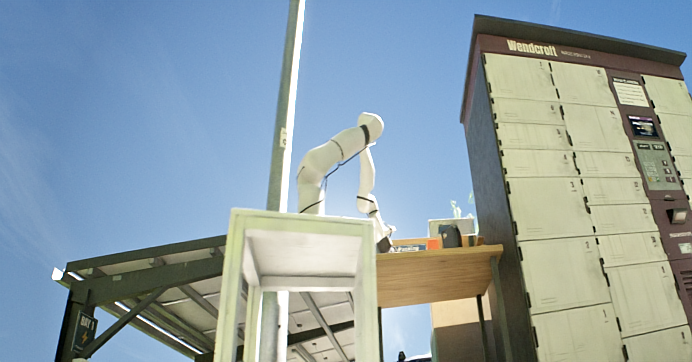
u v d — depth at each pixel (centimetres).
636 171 196.3
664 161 206.2
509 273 167.7
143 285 384.1
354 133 145.4
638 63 236.9
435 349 222.7
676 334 163.8
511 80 193.4
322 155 127.9
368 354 98.3
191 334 566.1
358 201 166.9
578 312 152.9
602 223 174.7
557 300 151.9
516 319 161.4
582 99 205.1
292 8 199.3
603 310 156.8
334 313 703.6
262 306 136.3
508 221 164.5
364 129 150.8
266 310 136.2
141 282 384.5
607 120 204.7
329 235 105.3
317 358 887.4
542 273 154.6
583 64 219.2
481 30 199.4
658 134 214.5
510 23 199.9
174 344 562.2
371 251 109.6
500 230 178.1
